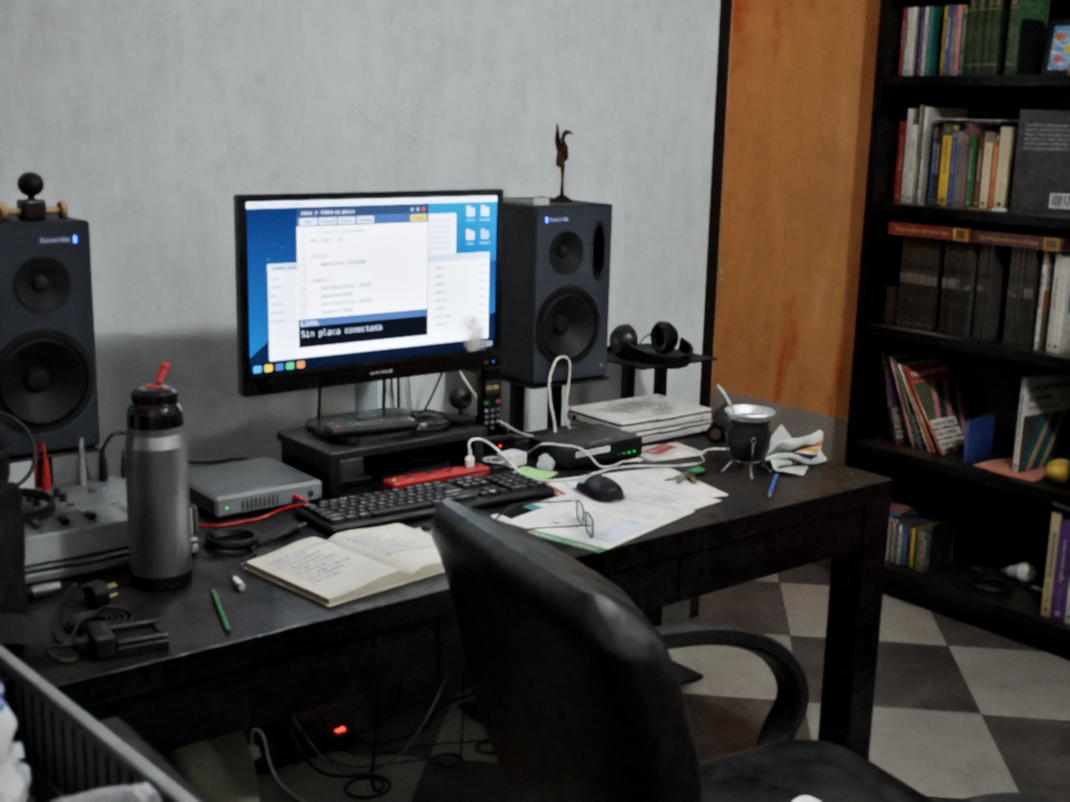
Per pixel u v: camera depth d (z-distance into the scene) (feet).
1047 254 11.520
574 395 11.088
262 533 6.975
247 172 8.873
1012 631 12.205
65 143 8.089
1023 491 11.796
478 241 8.295
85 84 8.098
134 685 5.318
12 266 6.910
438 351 8.259
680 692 4.329
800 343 13.963
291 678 5.814
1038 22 11.700
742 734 10.229
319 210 7.554
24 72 7.863
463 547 4.882
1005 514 13.082
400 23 9.392
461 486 7.709
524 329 9.285
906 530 13.030
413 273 8.035
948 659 11.747
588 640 4.219
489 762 9.701
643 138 11.038
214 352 8.966
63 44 7.973
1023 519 12.932
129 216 8.423
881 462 13.561
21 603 5.218
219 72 8.620
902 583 13.115
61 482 8.468
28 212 6.995
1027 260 11.699
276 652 5.709
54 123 8.026
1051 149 11.583
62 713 3.627
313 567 6.339
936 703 10.855
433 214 8.046
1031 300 11.700
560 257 9.275
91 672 5.232
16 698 3.879
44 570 6.189
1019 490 11.826
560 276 9.254
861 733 8.650
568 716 4.594
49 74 7.955
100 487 6.894
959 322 12.312
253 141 8.858
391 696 10.439
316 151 9.165
